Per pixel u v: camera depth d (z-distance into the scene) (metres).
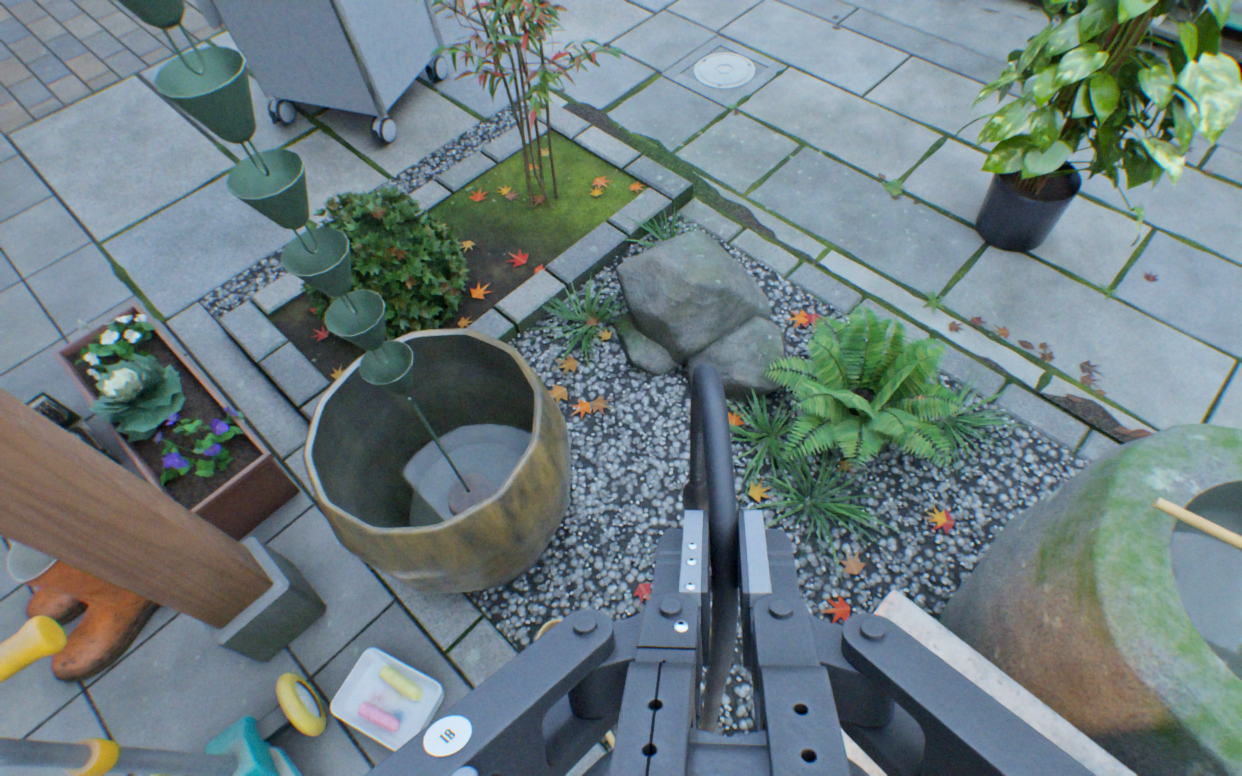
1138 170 1.408
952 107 2.063
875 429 1.322
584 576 1.320
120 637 1.258
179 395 1.359
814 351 1.396
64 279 1.828
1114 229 1.755
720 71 2.222
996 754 0.110
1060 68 1.297
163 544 0.942
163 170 2.070
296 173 0.684
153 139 2.160
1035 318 1.608
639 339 1.570
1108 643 0.703
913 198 1.849
